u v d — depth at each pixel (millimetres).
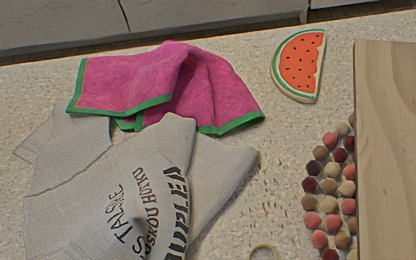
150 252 339
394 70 424
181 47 431
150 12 1376
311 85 441
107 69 439
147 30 1432
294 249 363
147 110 416
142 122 415
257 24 1577
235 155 392
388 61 430
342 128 408
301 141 417
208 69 434
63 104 413
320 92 447
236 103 420
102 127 406
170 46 436
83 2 1296
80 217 363
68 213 369
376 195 356
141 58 454
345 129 408
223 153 402
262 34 486
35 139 405
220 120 414
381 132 387
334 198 374
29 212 368
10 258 353
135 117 421
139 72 434
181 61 410
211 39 480
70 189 380
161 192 341
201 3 1390
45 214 368
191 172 392
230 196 378
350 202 368
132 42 1515
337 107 438
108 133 407
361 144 380
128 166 371
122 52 467
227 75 430
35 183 382
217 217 375
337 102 441
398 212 349
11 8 1261
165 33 1530
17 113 424
